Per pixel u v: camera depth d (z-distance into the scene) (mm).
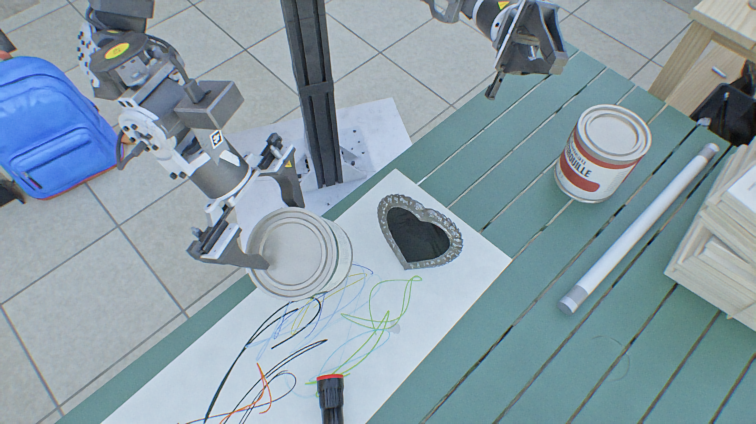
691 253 696
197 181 499
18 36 2082
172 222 1624
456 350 702
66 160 1534
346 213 816
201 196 1677
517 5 573
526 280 757
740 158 817
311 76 831
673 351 703
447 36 2096
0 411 1321
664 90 1089
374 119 1243
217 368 686
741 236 626
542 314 730
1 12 2113
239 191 519
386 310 731
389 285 751
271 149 563
